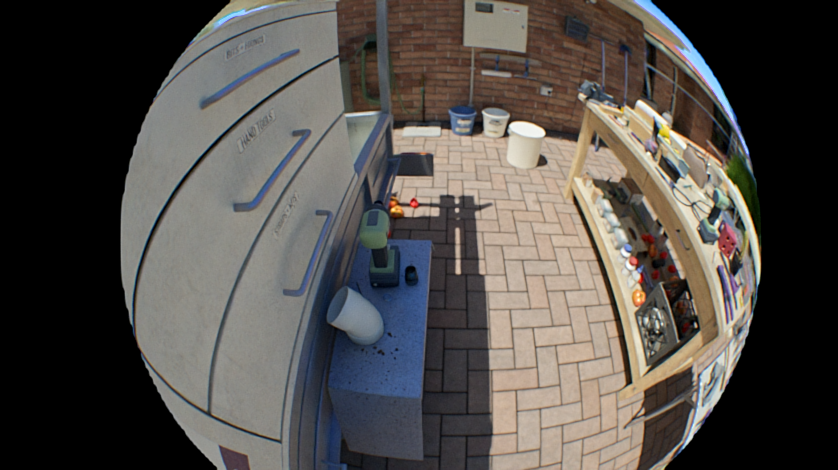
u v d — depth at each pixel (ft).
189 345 0.567
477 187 7.260
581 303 4.922
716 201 1.660
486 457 3.090
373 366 2.041
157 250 0.448
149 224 0.390
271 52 0.910
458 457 3.111
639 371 3.166
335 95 1.915
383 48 3.206
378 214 2.124
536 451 3.076
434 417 3.600
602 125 4.721
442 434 3.397
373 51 7.711
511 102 9.110
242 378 0.883
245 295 1.034
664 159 2.931
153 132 0.283
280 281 1.379
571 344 4.359
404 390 1.915
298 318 1.571
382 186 4.335
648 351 3.303
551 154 8.660
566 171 7.995
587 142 5.753
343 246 2.649
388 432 1.972
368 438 2.005
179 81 0.312
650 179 3.349
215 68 0.537
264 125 1.080
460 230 6.206
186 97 0.432
